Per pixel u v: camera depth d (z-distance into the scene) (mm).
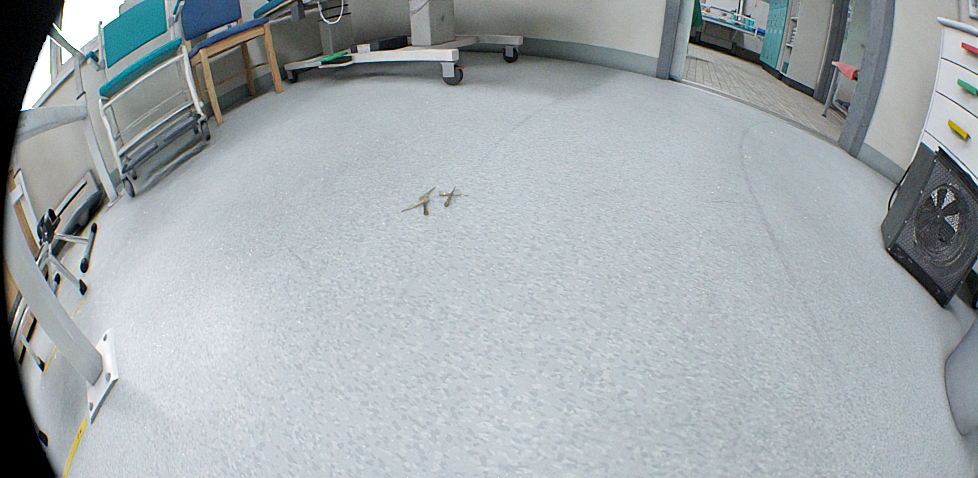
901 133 706
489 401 280
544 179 568
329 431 240
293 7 1043
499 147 664
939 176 253
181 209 524
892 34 480
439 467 230
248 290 358
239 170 649
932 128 381
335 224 469
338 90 1167
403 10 1715
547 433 257
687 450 235
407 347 319
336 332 325
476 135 713
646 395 282
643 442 246
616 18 1259
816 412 234
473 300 369
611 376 299
